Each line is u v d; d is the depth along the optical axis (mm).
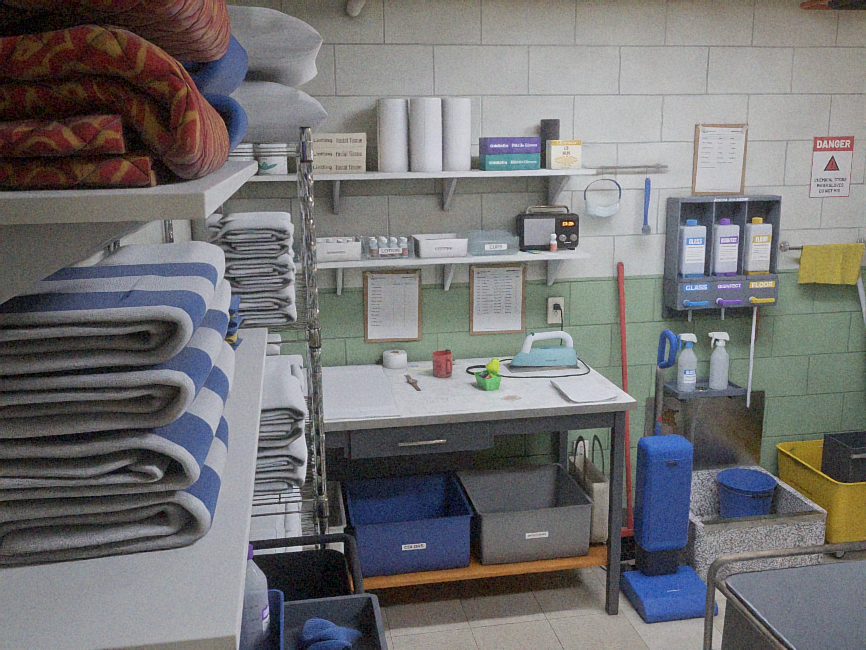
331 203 3459
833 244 3815
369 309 3572
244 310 1924
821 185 3821
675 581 3365
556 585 3501
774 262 3740
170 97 680
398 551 3150
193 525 853
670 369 3886
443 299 3628
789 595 2125
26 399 770
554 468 3651
